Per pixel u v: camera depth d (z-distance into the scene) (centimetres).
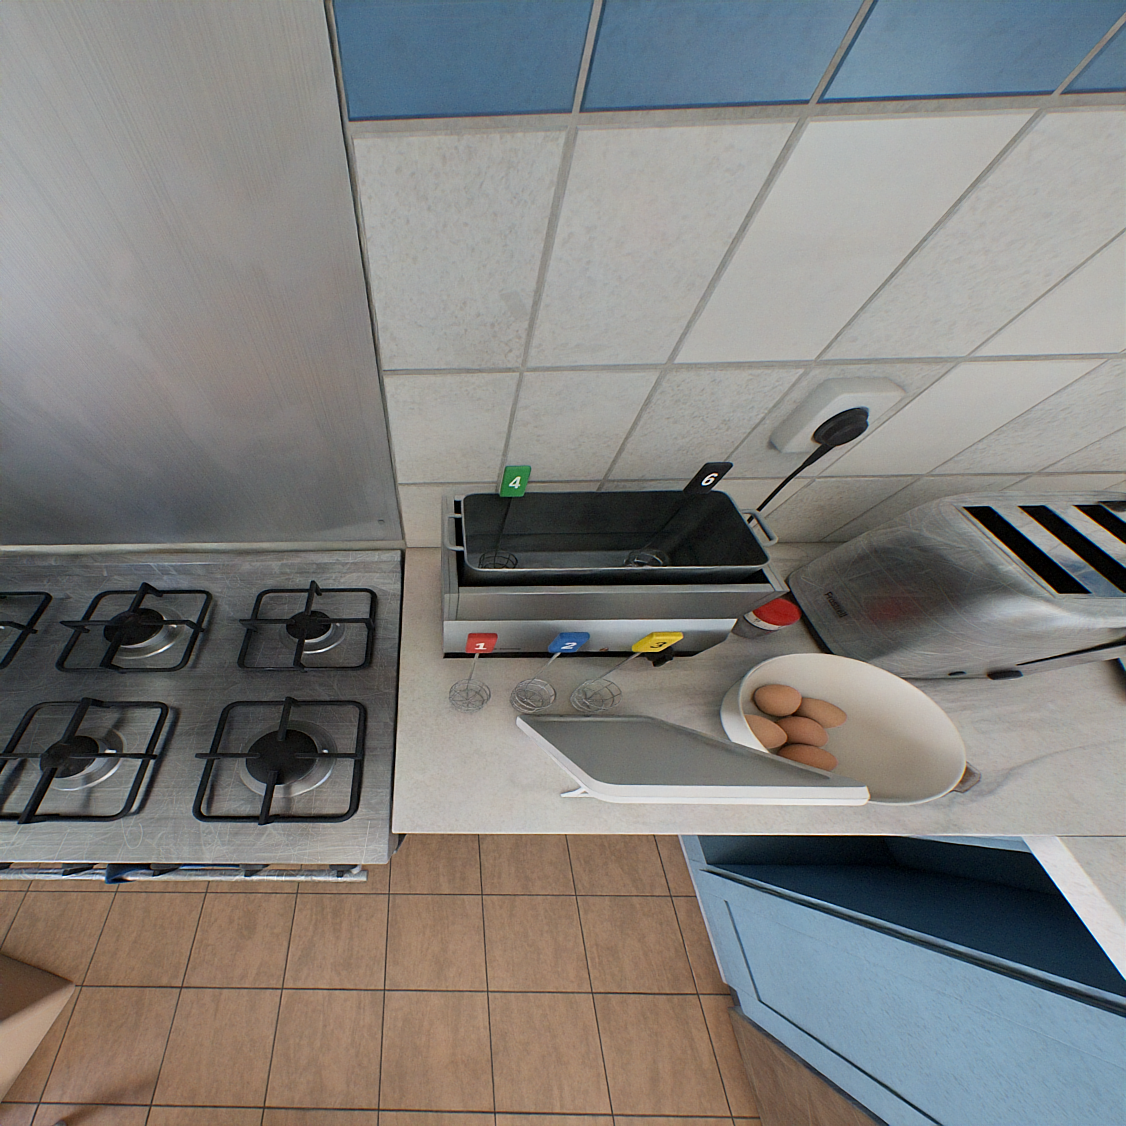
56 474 49.3
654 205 26.0
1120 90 21.7
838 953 66.5
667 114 22.5
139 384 38.0
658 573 37.4
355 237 27.7
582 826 41.7
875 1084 60.4
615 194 25.5
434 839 119.5
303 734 48.7
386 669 56.0
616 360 35.6
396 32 20.0
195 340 34.2
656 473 48.7
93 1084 93.1
